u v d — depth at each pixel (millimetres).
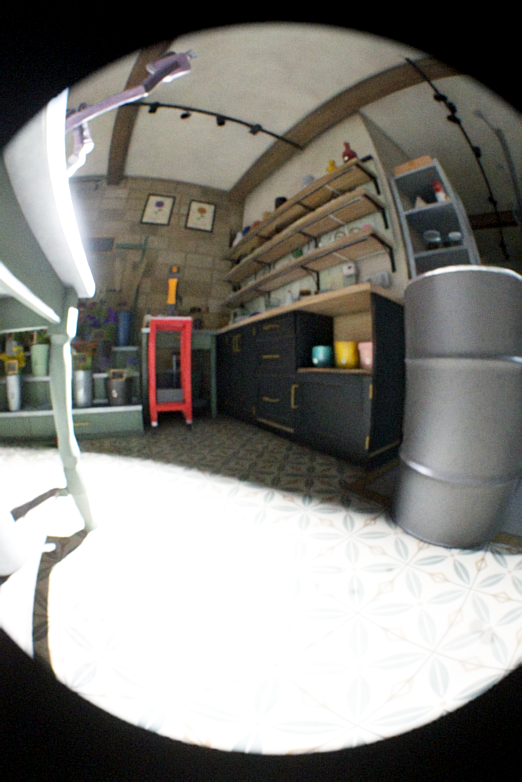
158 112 789
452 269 412
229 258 2513
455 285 420
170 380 2013
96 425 1296
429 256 982
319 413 1240
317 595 365
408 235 1038
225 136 1391
